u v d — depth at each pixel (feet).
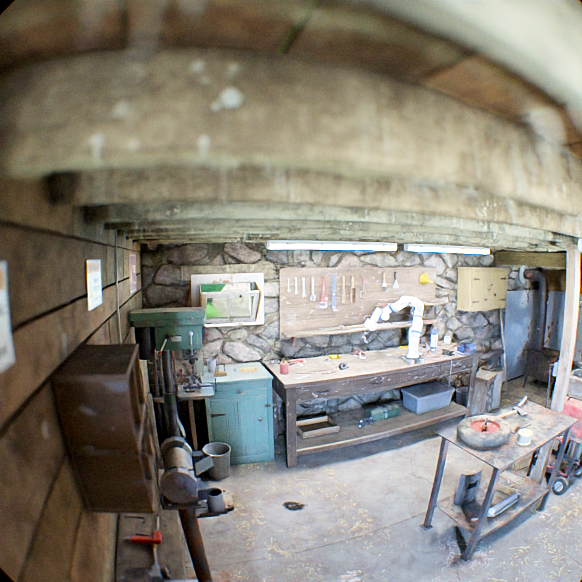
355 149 1.788
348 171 1.884
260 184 2.973
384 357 12.670
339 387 10.836
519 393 15.014
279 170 3.016
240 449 10.640
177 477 4.307
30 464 1.607
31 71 1.177
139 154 1.458
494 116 2.136
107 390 2.482
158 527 3.420
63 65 1.242
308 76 1.668
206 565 5.023
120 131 1.407
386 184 3.370
